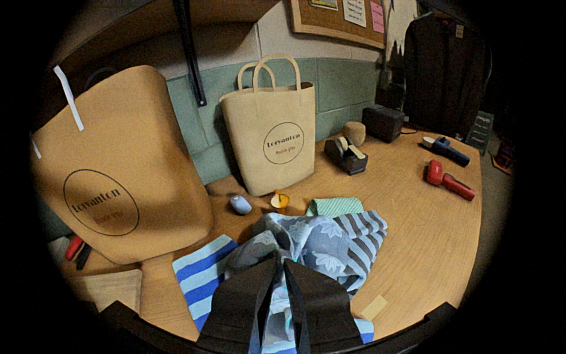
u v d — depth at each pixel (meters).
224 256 0.227
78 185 0.109
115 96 0.114
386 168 0.384
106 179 0.134
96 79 0.185
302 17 0.341
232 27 0.294
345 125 0.517
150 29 0.178
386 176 0.356
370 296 0.140
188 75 0.302
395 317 0.098
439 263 0.131
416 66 0.579
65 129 0.082
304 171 0.388
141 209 0.177
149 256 0.212
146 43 0.219
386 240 0.211
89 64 0.155
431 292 0.101
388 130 0.484
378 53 0.561
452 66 0.385
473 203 0.179
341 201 0.289
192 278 0.182
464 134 0.434
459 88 0.391
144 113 0.148
